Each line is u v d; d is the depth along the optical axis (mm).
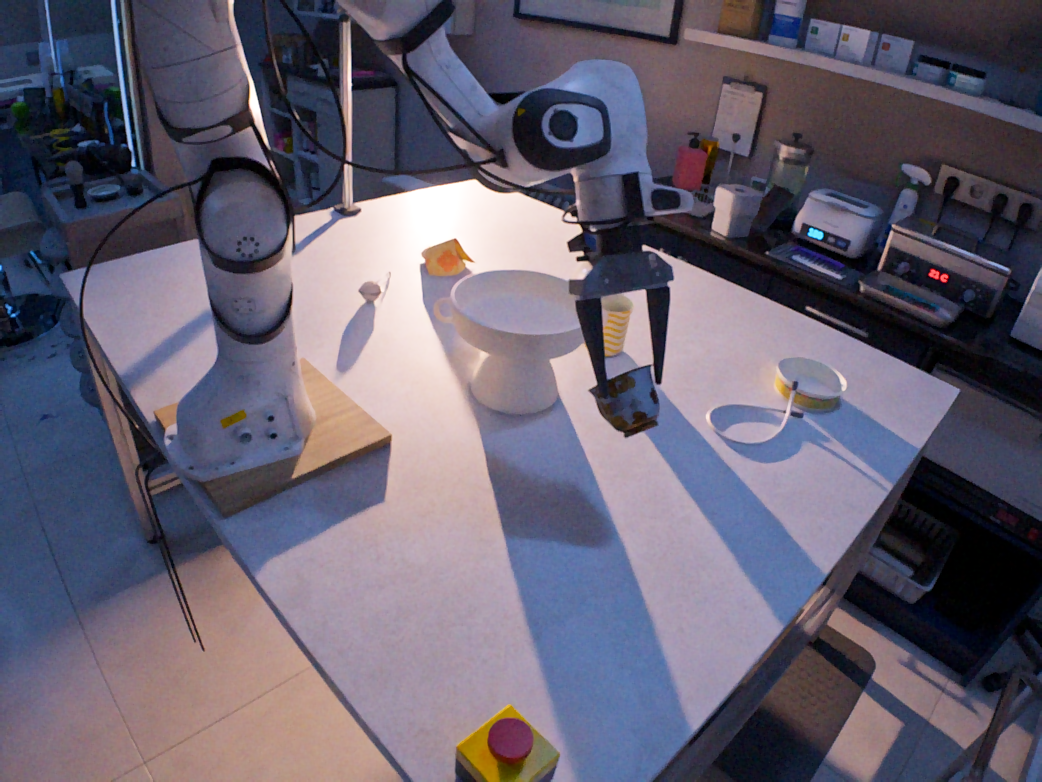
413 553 812
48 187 1780
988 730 709
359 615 727
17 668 1416
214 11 626
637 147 705
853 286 1549
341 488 897
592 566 819
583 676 686
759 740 1467
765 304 1525
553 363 1217
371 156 3426
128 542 1810
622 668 697
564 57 2509
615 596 781
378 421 1029
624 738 627
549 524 875
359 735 1421
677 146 2290
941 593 1716
